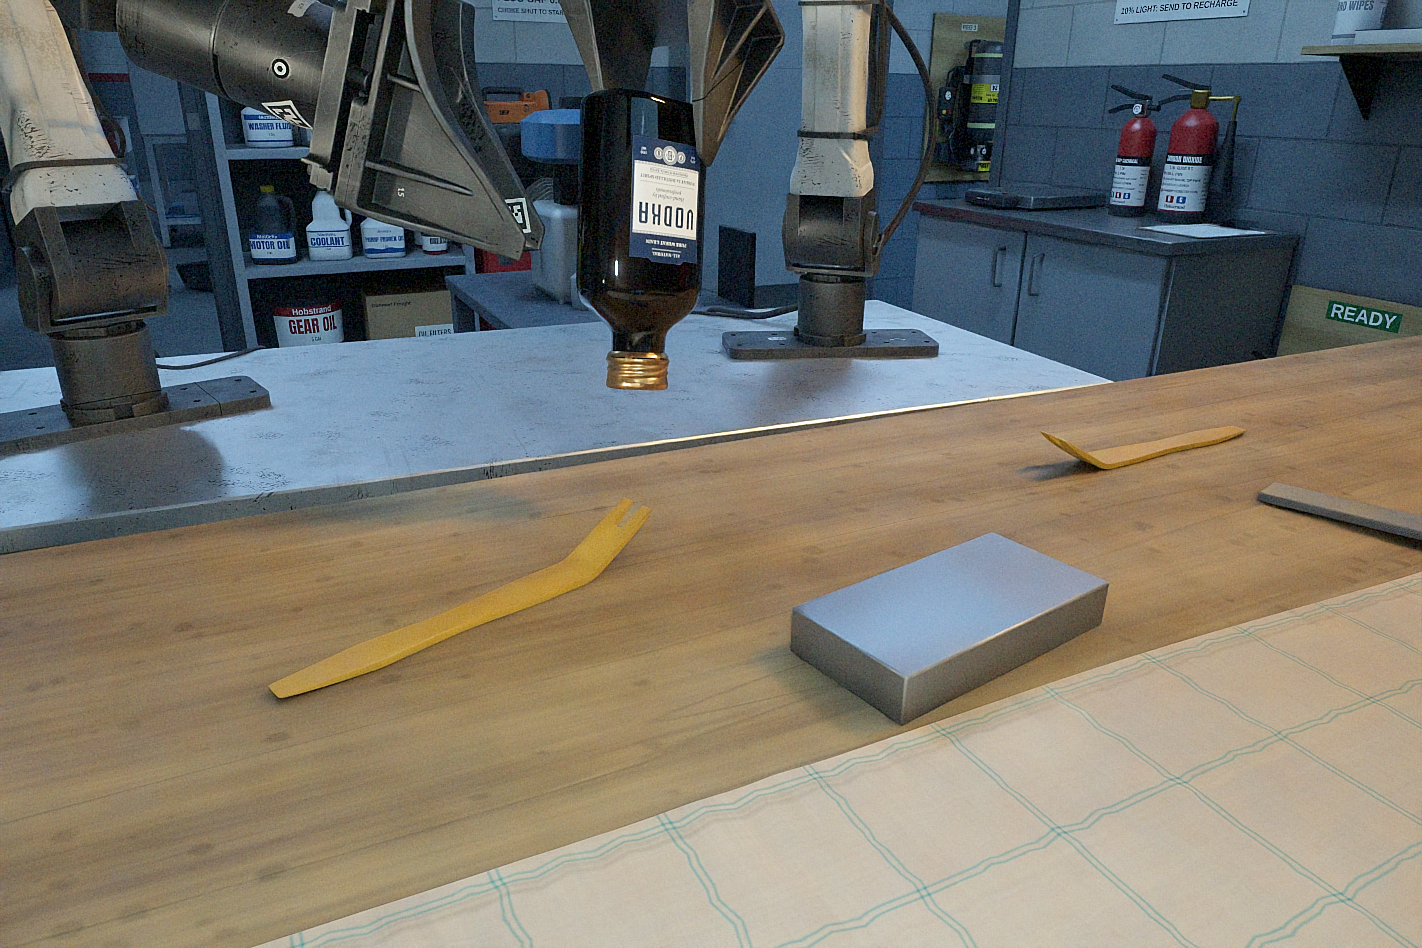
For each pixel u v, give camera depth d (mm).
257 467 614
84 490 575
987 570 399
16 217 622
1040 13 3471
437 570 436
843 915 253
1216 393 717
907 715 331
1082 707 342
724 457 576
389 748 317
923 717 337
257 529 474
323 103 426
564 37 3984
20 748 313
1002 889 262
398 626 390
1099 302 2792
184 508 559
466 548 457
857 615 363
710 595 417
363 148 428
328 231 3491
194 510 561
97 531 544
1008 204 3195
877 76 817
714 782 304
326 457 632
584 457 650
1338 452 599
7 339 4513
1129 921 252
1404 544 474
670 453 581
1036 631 367
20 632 381
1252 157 2840
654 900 257
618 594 417
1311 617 403
